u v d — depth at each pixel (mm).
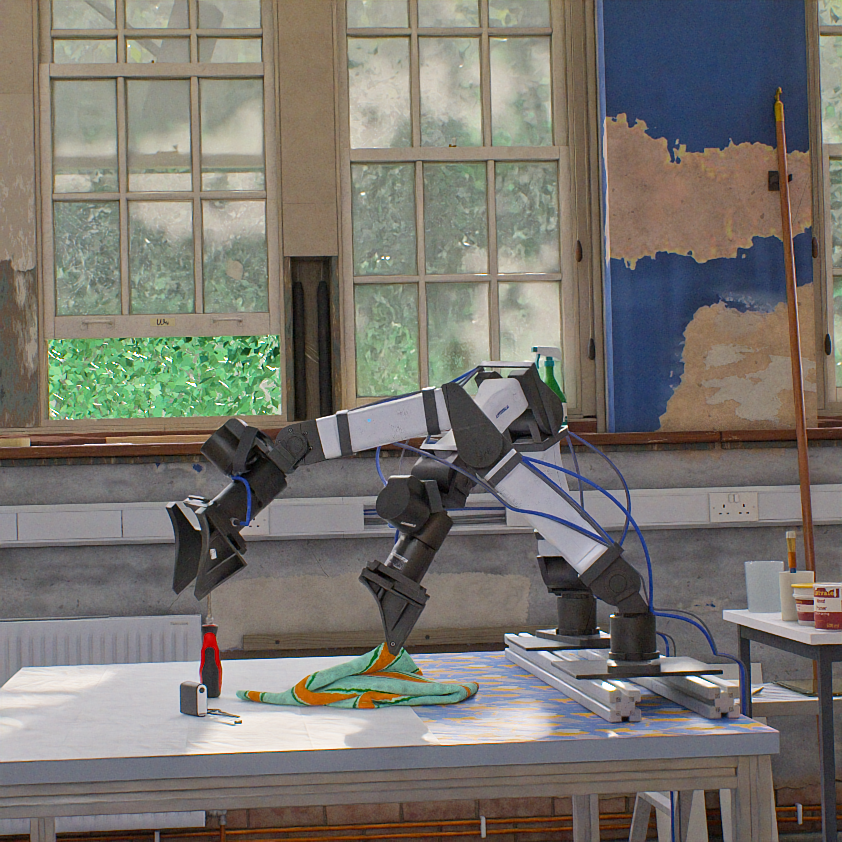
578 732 2340
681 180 5873
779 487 5836
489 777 2278
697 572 5840
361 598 5748
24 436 5819
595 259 5980
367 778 2263
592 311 5988
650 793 5225
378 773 2264
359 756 2252
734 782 2306
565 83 6069
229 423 2693
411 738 2318
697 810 5693
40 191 5852
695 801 5701
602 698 2459
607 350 5919
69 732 2454
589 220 5996
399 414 2670
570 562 2649
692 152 5879
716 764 2305
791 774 5847
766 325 5883
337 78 5942
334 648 5736
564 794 2285
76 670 3266
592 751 2280
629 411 5837
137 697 2833
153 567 5696
